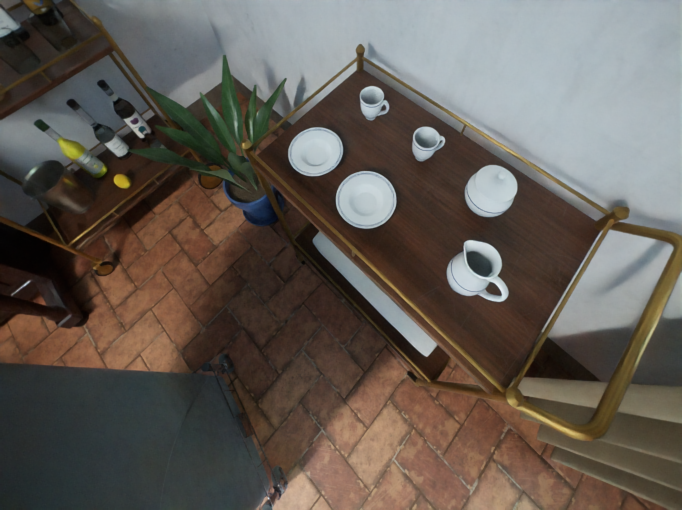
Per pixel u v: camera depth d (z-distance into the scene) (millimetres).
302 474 1009
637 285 649
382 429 1049
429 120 689
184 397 721
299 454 1032
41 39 903
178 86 1495
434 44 632
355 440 1040
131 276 1334
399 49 708
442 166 635
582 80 480
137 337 1223
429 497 967
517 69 542
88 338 1232
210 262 1342
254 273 1310
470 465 995
